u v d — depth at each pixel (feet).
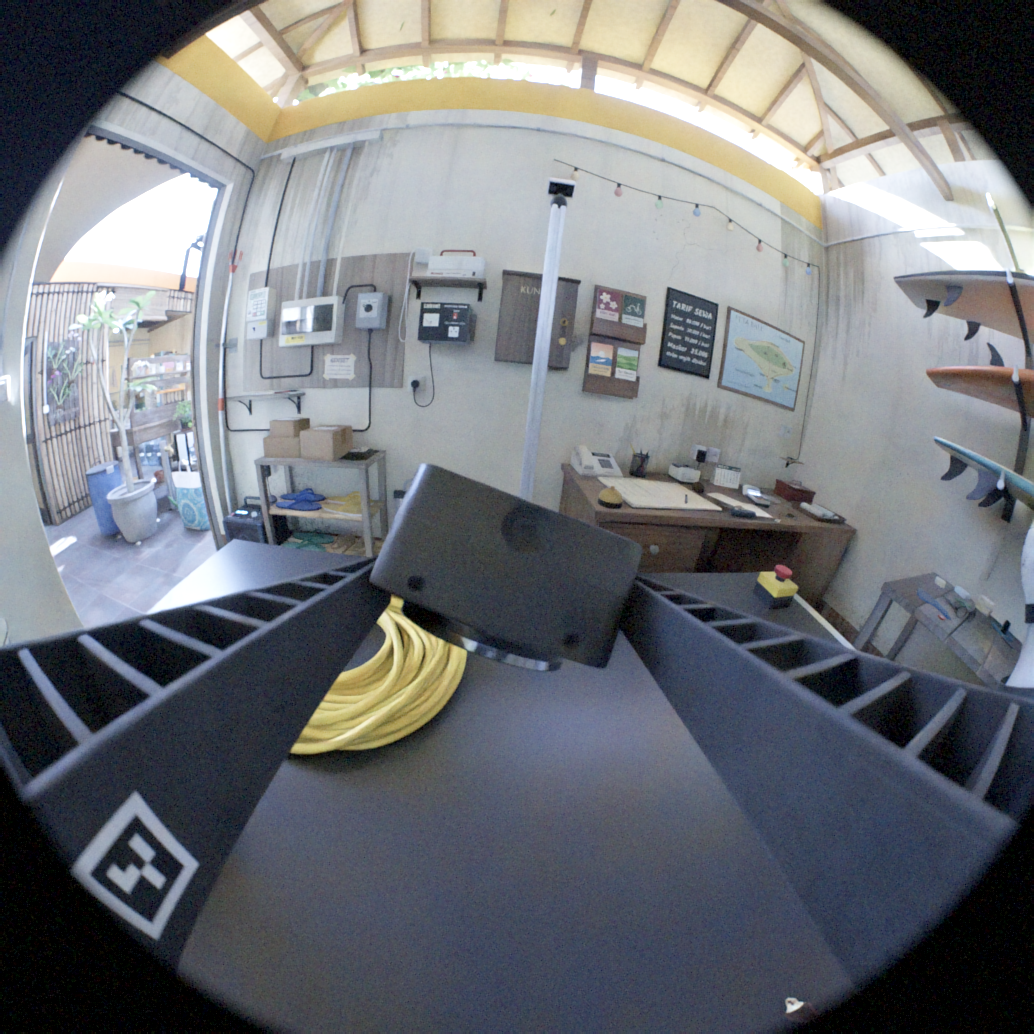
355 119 2.457
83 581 2.798
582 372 4.602
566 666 1.383
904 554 2.977
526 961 0.299
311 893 0.355
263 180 2.620
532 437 1.674
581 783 0.863
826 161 2.577
